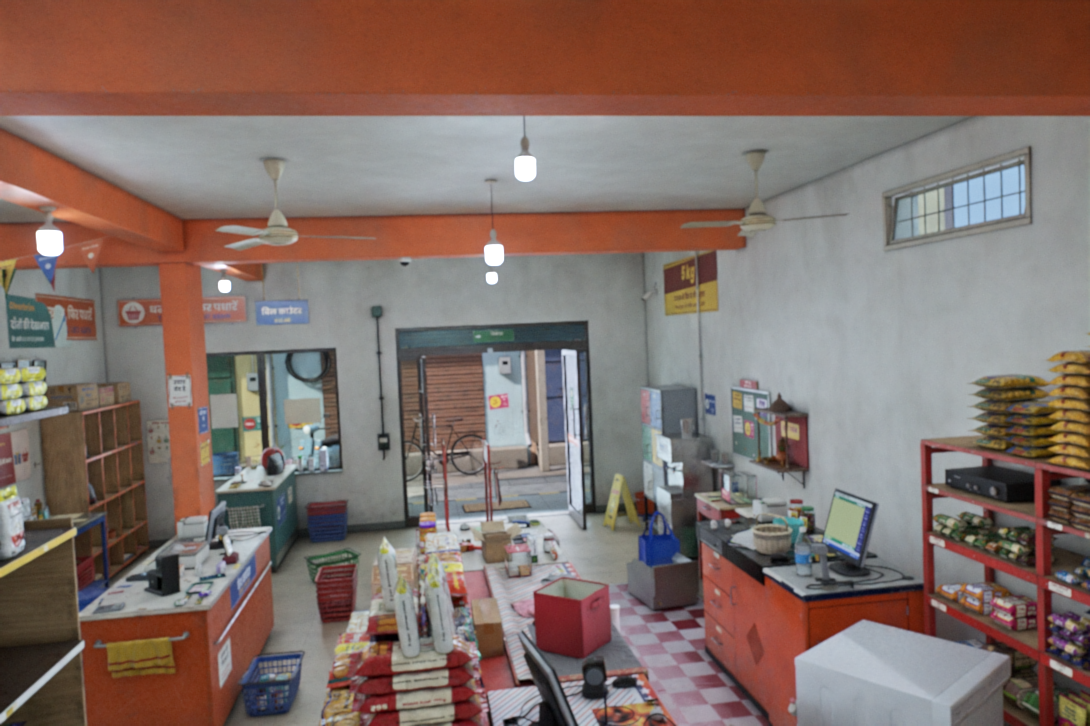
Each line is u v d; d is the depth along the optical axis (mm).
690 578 6569
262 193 5330
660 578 6486
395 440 9719
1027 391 3544
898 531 4937
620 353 10130
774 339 6528
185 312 6270
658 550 7238
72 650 3255
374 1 2194
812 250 5831
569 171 5043
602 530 9257
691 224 4555
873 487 5189
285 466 9385
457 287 9775
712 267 7803
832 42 2411
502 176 5109
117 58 2096
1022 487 3561
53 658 3176
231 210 5939
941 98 2500
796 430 6191
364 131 3870
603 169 5027
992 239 4009
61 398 7617
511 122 3822
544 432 13584
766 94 2384
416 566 3395
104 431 8341
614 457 10164
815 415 5909
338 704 2847
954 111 2666
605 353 10099
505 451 14103
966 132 4157
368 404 9653
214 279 9323
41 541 3117
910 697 3046
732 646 5160
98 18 2085
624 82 2313
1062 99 2574
